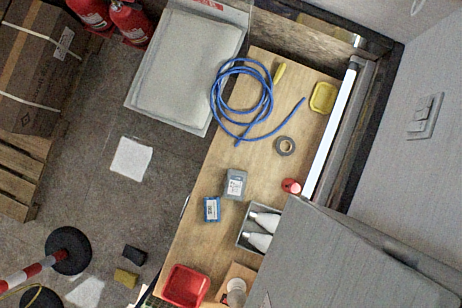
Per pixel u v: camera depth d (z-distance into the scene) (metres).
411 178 0.596
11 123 1.464
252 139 1.147
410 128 0.633
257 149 1.158
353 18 0.849
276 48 1.237
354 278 0.300
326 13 0.862
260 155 1.157
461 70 0.547
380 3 0.733
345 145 0.987
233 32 1.130
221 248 1.146
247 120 1.161
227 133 1.152
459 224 0.419
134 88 1.145
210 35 1.134
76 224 1.923
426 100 0.605
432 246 0.458
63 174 1.933
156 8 1.288
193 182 1.931
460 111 0.511
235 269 1.118
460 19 0.605
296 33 1.037
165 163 1.935
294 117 1.162
